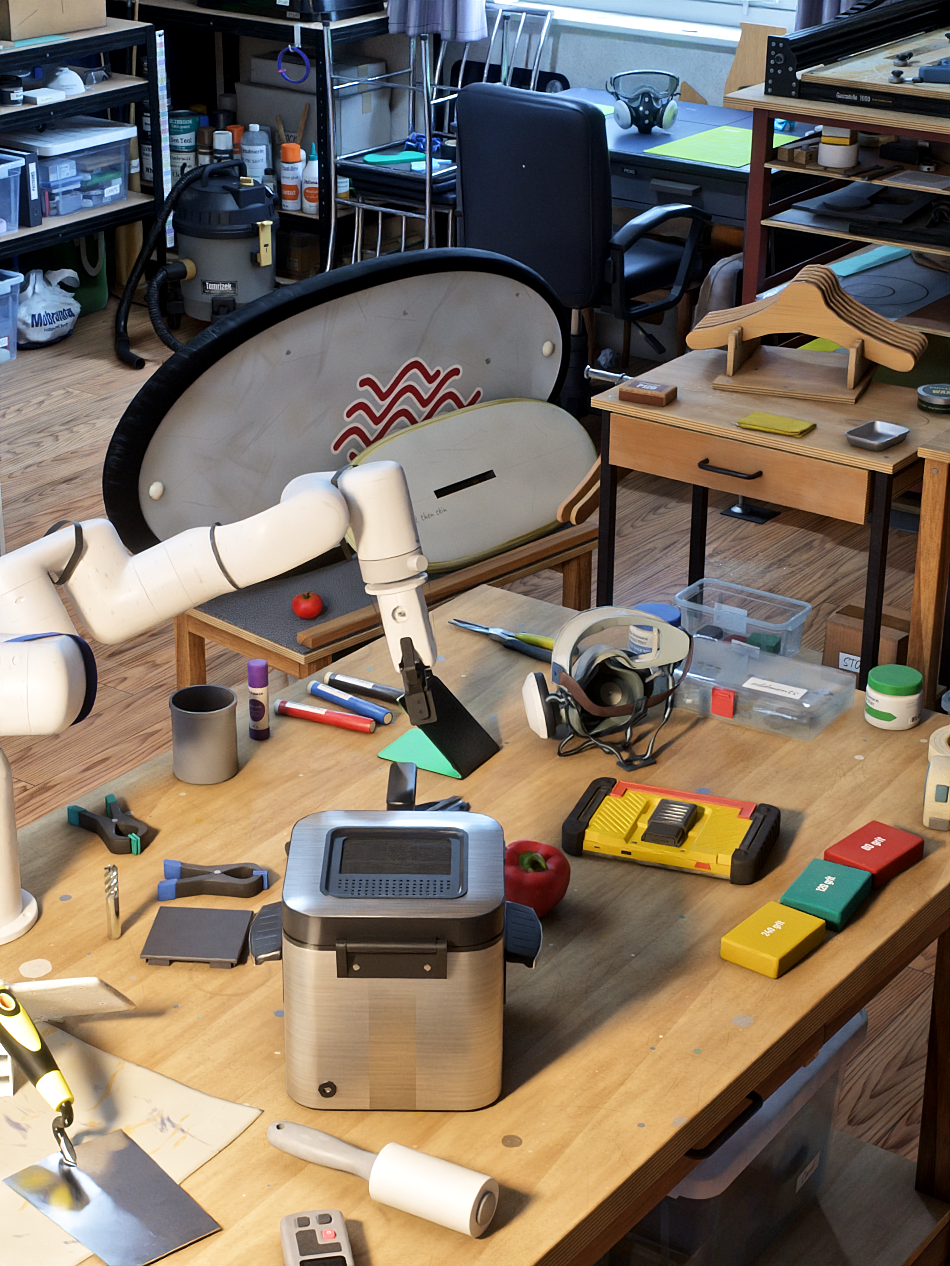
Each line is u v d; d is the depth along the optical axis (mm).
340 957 2146
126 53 7594
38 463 6363
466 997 2176
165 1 7639
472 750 2874
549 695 2828
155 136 7392
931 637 4237
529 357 5096
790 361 4650
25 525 5951
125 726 4922
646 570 5709
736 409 4421
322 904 2163
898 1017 3952
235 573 2750
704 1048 2329
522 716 3000
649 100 6679
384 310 4747
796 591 5596
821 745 2931
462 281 4891
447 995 2175
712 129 6753
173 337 7195
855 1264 2993
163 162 7449
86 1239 2055
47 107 7002
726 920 2550
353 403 4746
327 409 4698
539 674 2899
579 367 6449
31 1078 2146
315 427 4685
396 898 2172
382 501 2779
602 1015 2381
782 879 2630
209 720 2791
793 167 5626
